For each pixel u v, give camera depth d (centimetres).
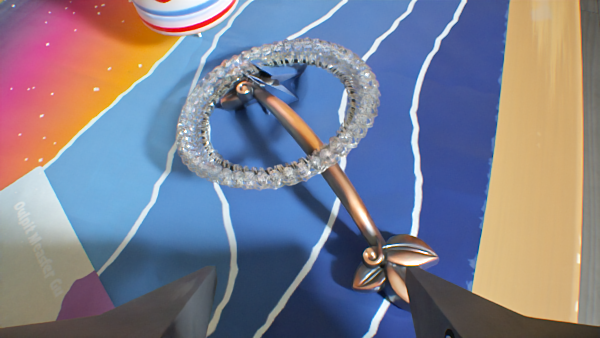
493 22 22.4
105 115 21.3
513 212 17.3
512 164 18.4
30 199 19.1
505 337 8.2
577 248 16.4
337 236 17.3
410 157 18.8
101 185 19.3
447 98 20.2
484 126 19.3
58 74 23.0
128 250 17.6
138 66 22.8
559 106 19.6
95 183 19.3
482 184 17.9
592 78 127.1
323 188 18.4
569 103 19.7
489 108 19.8
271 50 20.3
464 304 10.0
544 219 17.0
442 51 21.7
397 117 19.9
